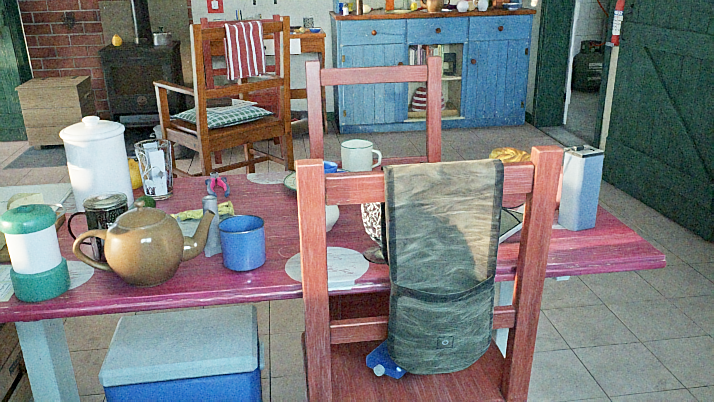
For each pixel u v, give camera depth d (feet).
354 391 4.286
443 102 16.563
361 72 6.492
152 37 15.338
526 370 4.081
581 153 4.174
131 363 5.234
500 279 3.892
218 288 3.703
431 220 3.490
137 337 5.592
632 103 11.243
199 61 9.871
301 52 15.207
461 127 16.343
